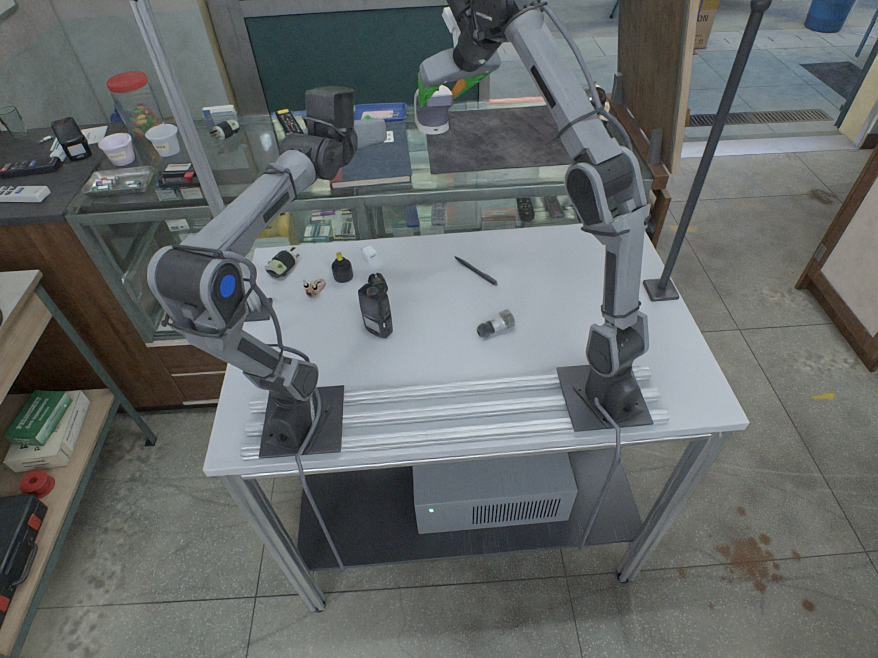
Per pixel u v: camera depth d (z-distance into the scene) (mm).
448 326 1138
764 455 1853
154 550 1702
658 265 1245
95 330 1688
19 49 2198
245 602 1589
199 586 1624
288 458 939
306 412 905
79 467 1562
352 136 866
